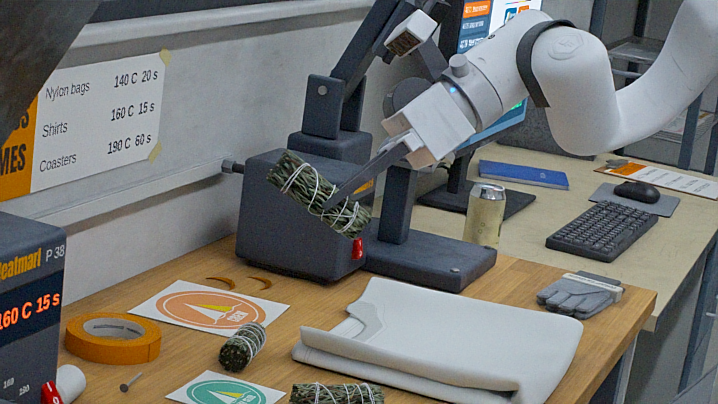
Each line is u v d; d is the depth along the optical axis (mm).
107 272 1892
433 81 1408
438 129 1370
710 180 3495
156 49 1884
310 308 1926
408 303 1920
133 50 1827
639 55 4481
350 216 1366
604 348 1925
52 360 1293
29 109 1626
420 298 1922
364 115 2689
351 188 1356
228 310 1868
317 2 2316
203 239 2150
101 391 1542
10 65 1009
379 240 2201
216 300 1901
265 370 1677
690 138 4354
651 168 3537
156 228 1998
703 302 3233
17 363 1236
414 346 1807
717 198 3296
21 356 1240
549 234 2748
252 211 2043
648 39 5109
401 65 2825
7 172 1611
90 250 1836
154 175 1949
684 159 4373
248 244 2055
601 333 1988
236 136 2180
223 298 1912
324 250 2009
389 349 1782
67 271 1792
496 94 1393
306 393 1541
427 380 1666
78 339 1627
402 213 2174
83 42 1663
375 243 2181
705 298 3232
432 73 1404
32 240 1227
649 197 3116
